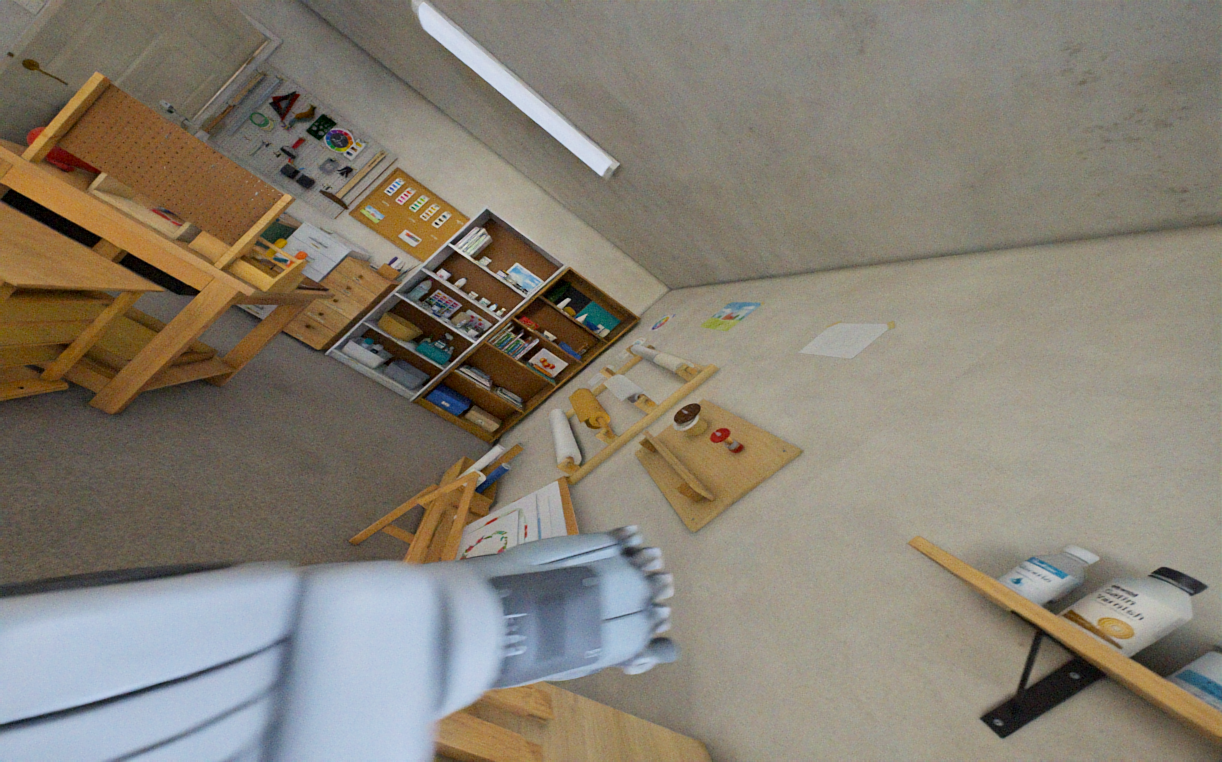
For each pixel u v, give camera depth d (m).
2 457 1.149
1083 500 0.584
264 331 1.952
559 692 0.580
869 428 0.944
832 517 0.831
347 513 1.769
